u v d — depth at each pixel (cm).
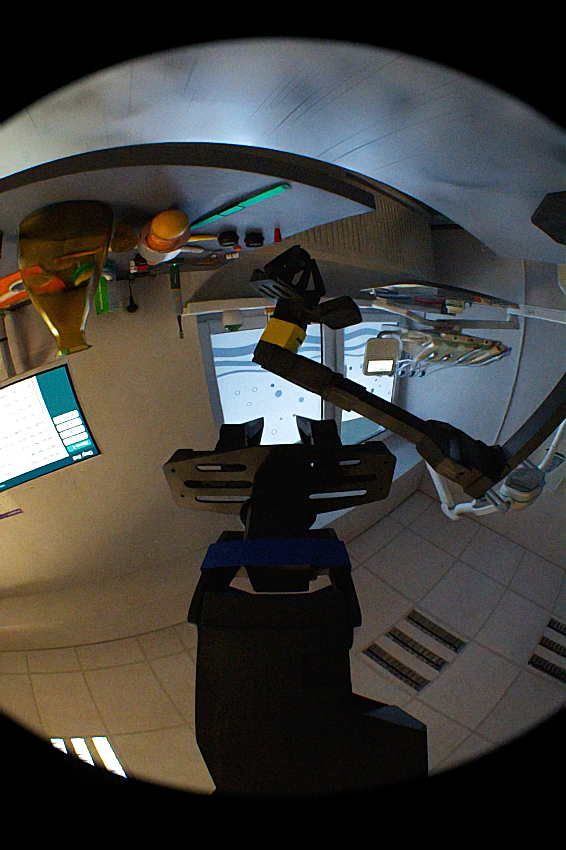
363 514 178.2
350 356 171.4
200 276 79.3
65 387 48.5
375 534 192.7
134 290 68.8
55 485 74.9
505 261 95.7
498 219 15.3
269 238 46.4
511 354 124.9
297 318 33.1
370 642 98.6
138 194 16.4
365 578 152.0
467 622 90.6
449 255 129.1
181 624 116.0
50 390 45.9
